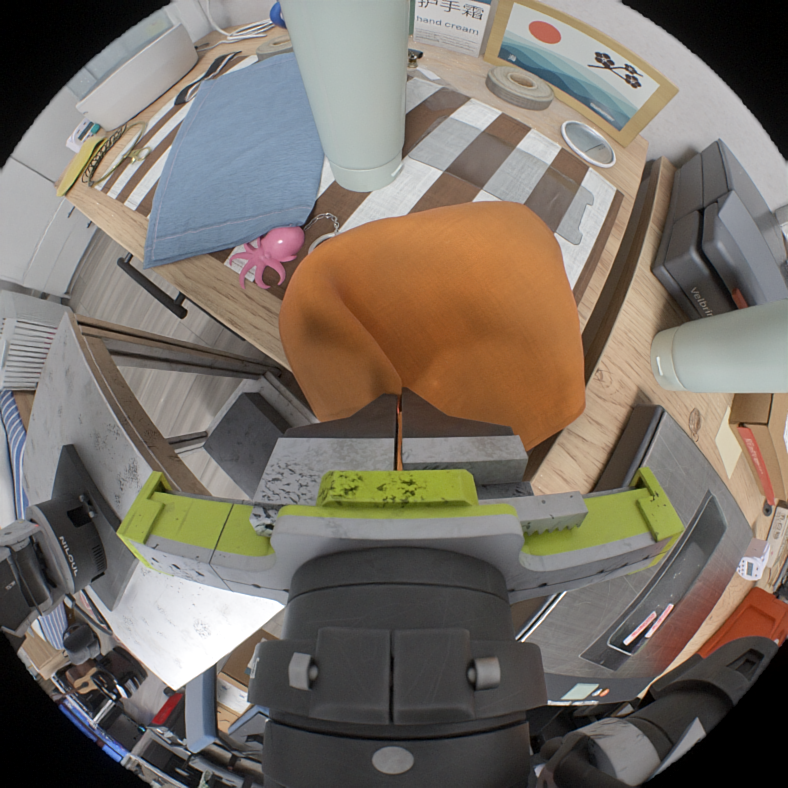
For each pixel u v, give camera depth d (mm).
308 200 180
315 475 90
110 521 201
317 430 111
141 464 212
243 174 182
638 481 97
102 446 212
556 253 172
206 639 215
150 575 214
